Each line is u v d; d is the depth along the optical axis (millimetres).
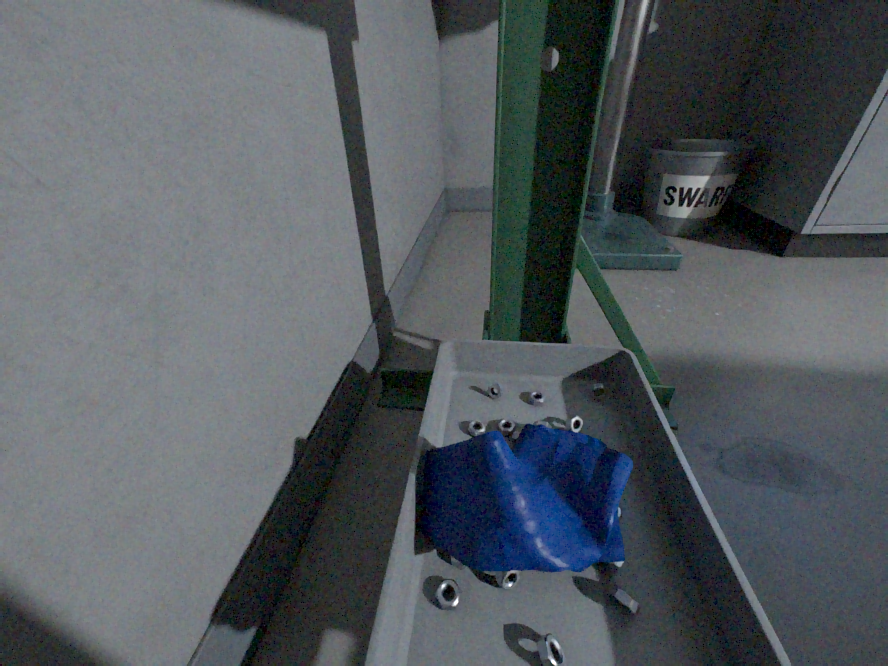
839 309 863
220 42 311
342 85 550
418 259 1120
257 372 377
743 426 596
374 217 720
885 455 545
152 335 258
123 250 236
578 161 455
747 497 499
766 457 548
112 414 234
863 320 822
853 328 800
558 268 532
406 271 974
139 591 260
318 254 498
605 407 428
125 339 240
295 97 425
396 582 254
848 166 946
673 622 260
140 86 245
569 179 468
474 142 1522
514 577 280
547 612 267
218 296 319
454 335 854
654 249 1084
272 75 382
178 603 293
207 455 314
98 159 221
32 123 191
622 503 331
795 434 580
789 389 660
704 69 1293
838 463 537
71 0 207
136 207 244
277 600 421
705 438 580
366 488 538
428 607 273
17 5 185
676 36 1259
